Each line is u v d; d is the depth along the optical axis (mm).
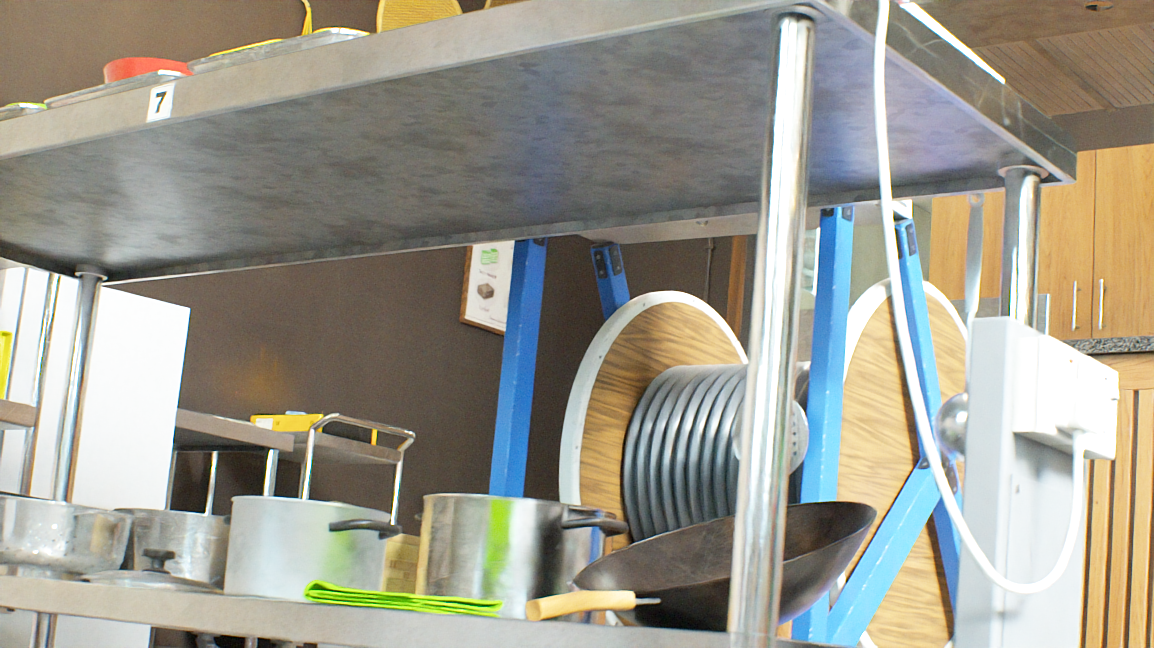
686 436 2525
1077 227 5775
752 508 1461
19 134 2246
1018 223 1923
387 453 5839
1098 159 5777
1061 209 5825
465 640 1623
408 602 1725
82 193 2504
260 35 6214
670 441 2534
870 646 2329
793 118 1527
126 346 3685
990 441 1528
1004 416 1525
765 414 1475
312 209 2481
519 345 2456
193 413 5121
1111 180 5732
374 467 6562
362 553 1890
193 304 5913
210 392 5952
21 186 2494
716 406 2521
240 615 1821
